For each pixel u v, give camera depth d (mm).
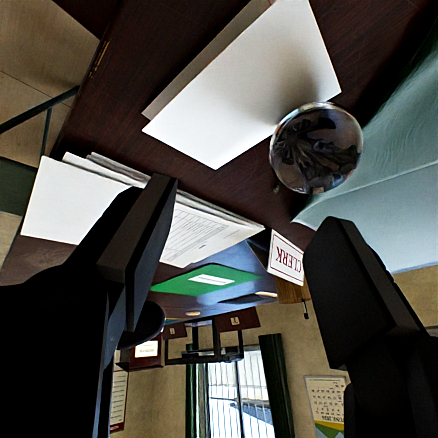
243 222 387
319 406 2490
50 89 923
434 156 292
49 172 243
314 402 2535
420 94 211
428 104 223
